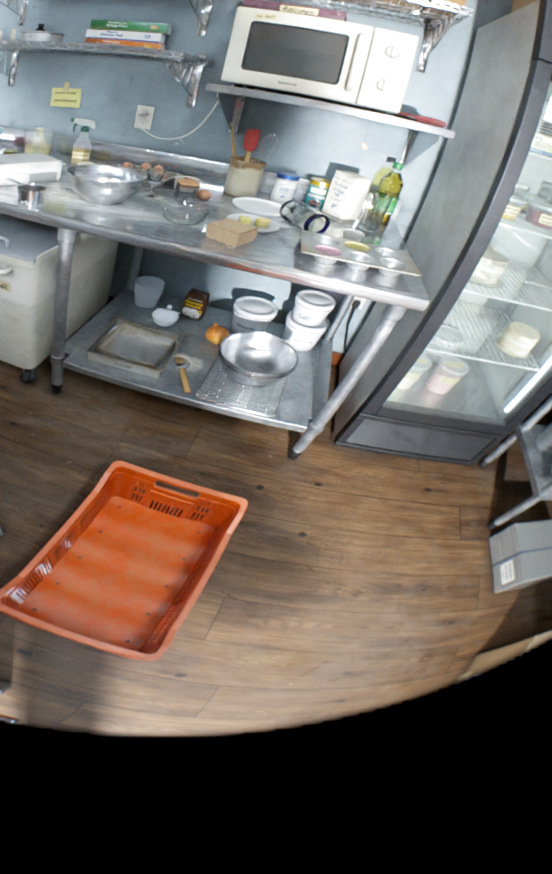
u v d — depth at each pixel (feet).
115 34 5.230
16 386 5.117
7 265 4.342
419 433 4.095
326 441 4.733
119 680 1.434
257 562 2.948
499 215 3.039
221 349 4.667
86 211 4.013
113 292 7.152
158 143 5.921
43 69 5.983
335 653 1.699
